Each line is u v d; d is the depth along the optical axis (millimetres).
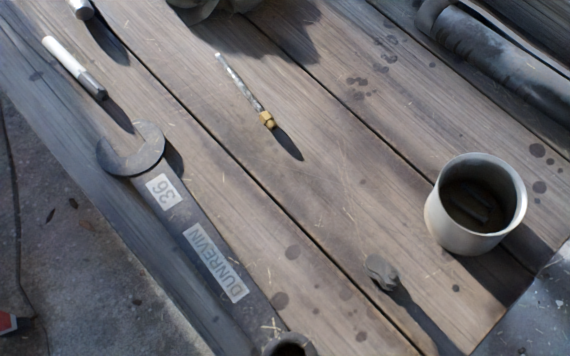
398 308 575
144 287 1400
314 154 662
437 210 574
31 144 1584
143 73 705
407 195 643
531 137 696
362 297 578
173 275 576
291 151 662
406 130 688
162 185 617
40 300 1367
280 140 669
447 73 740
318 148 667
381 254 604
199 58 724
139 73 704
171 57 721
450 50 741
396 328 577
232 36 747
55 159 1565
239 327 554
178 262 583
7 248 1427
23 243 1437
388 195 641
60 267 1412
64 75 695
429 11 727
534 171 671
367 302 575
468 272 600
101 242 1452
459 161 592
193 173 637
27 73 692
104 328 1344
